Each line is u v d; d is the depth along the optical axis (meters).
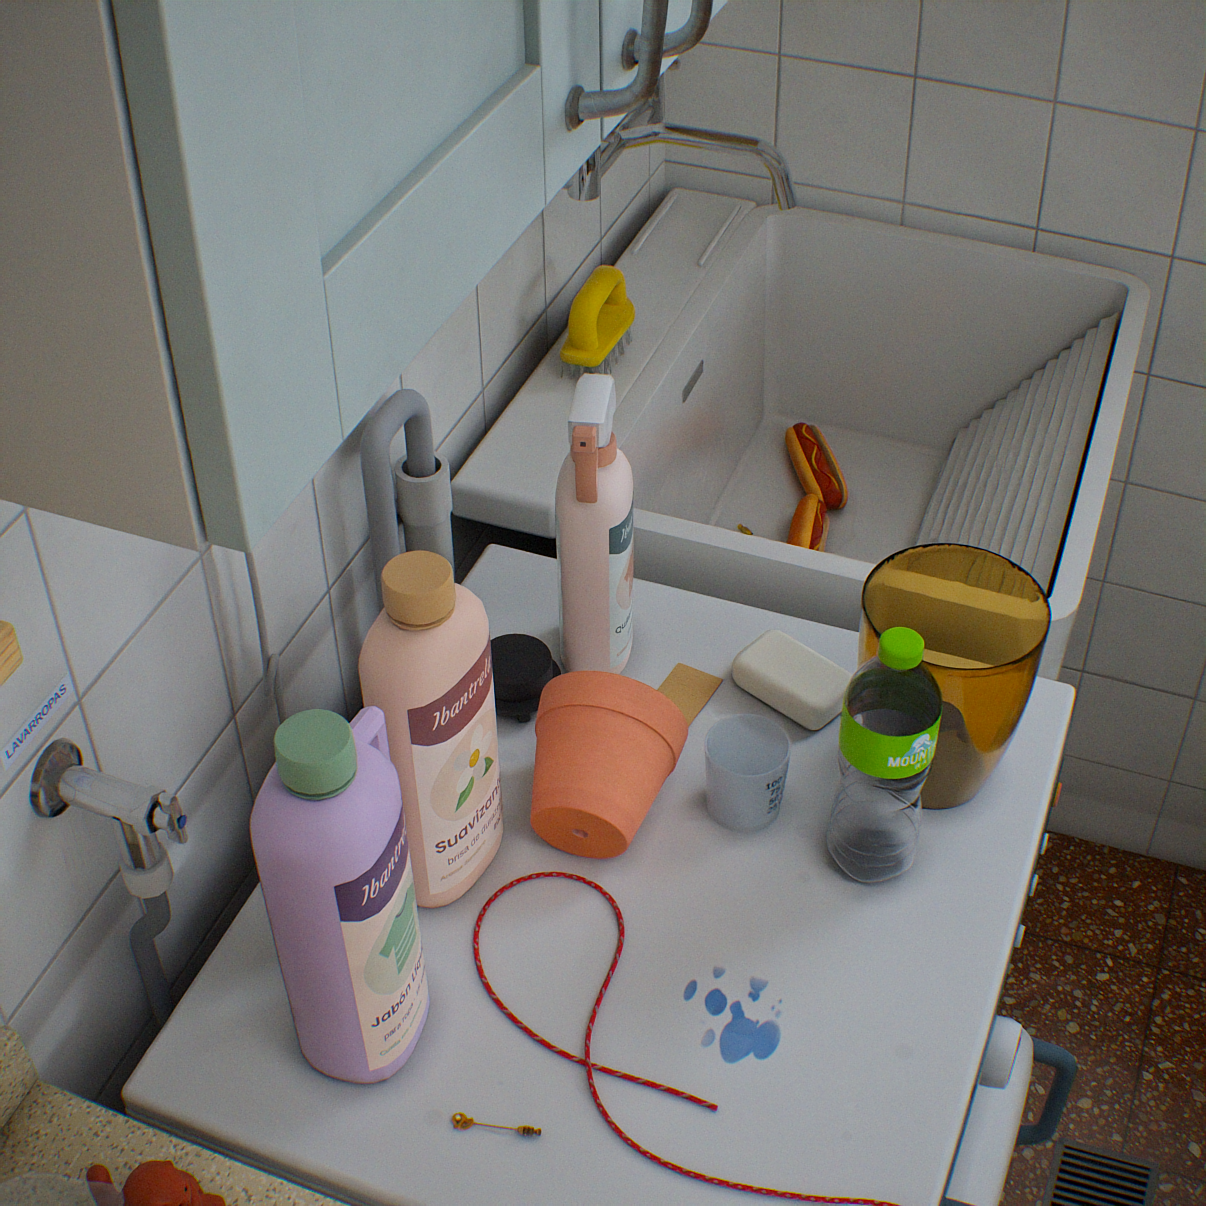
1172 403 1.847
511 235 0.735
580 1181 1.002
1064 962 2.153
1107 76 1.644
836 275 1.866
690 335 1.657
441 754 1.070
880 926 1.146
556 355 1.632
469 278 0.703
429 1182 1.002
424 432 1.349
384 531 1.330
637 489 1.592
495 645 1.307
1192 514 1.926
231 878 1.291
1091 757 2.214
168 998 1.152
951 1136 1.020
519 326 1.601
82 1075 1.132
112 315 0.529
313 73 0.555
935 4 1.667
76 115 0.483
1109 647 2.092
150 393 0.545
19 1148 0.981
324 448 0.614
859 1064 1.062
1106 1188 1.897
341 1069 1.042
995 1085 1.136
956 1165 1.219
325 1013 1.003
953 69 1.704
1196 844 2.238
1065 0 1.611
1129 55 1.620
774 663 1.305
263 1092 1.050
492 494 1.472
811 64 1.761
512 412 1.560
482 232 0.704
